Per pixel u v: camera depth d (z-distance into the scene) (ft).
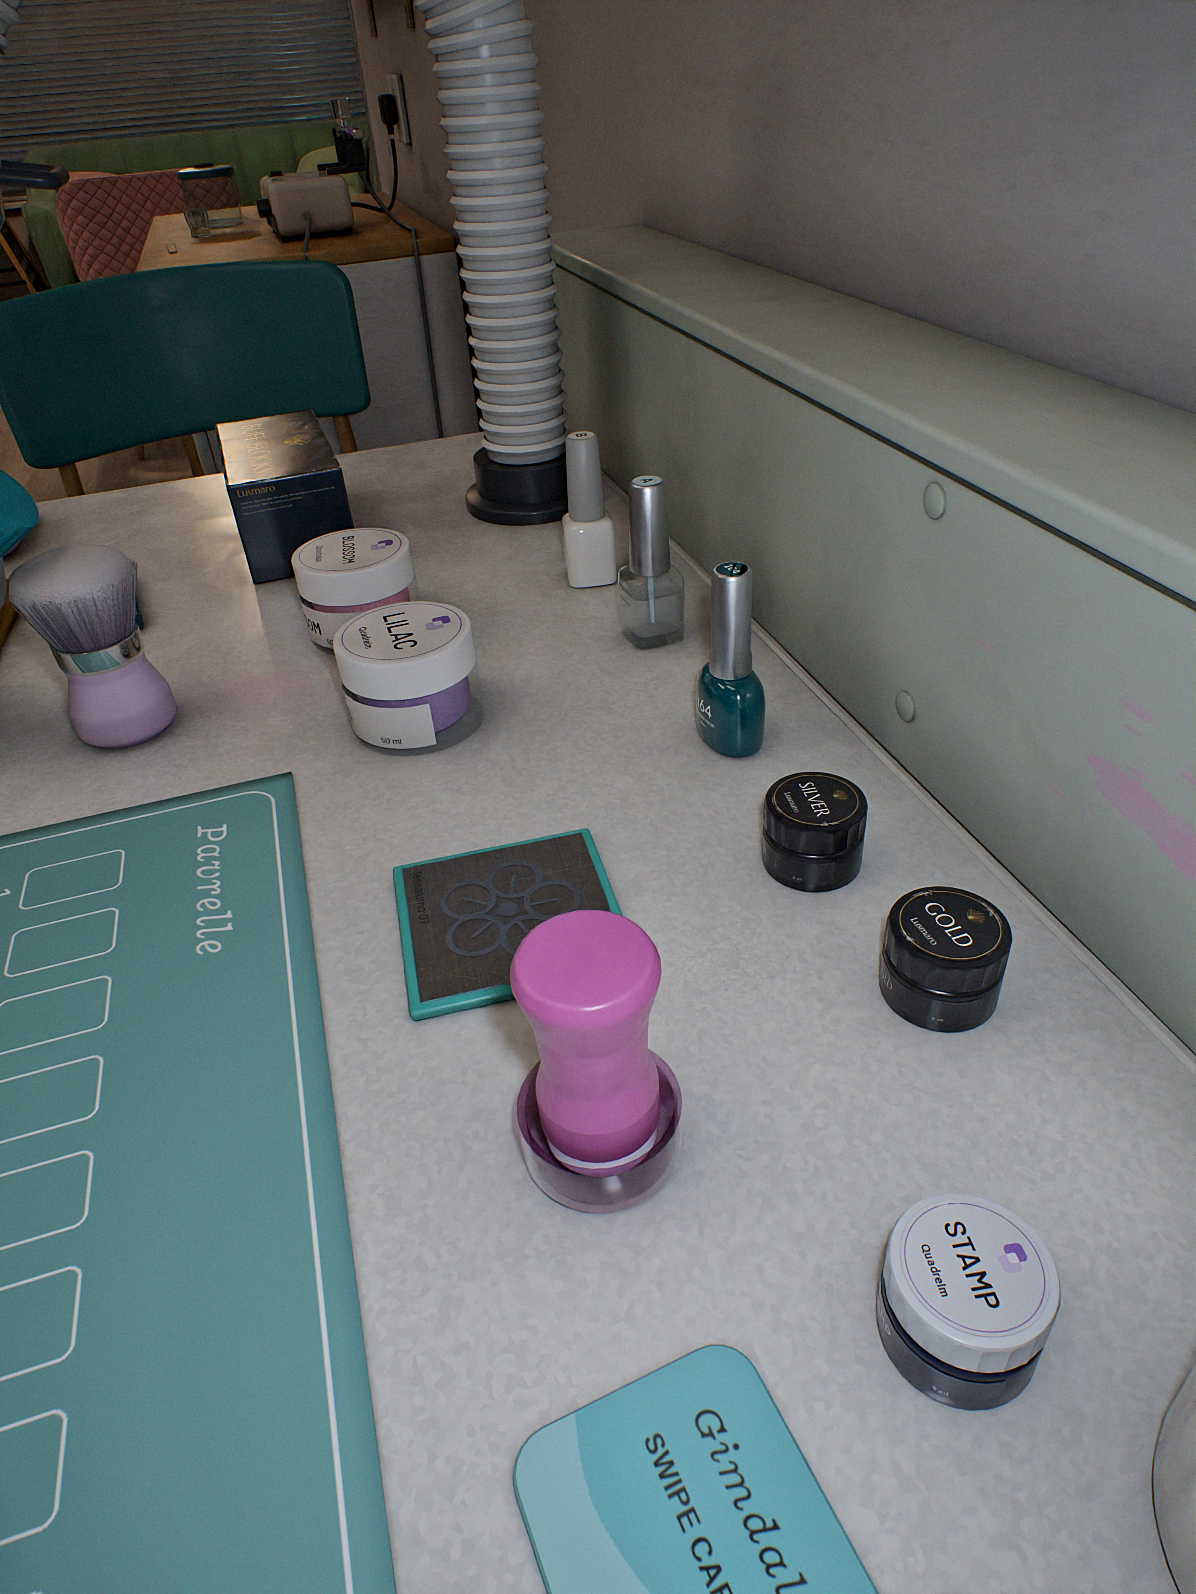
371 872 1.165
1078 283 1.150
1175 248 1.020
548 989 0.703
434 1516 0.647
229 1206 0.828
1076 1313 0.722
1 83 14.732
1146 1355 0.697
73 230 9.659
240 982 1.031
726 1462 0.655
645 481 1.439
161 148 15.268
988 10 1.185
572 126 2.658
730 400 1.487
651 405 1.810
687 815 1.213
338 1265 0.781
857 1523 0.629
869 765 1.271
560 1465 0.659
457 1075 0.925
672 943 1.043
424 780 1.307
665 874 1.130
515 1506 0.648
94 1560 0.635
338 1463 0.671
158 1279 0.781
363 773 1.328
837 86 1.503
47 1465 0.681
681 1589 0.603
